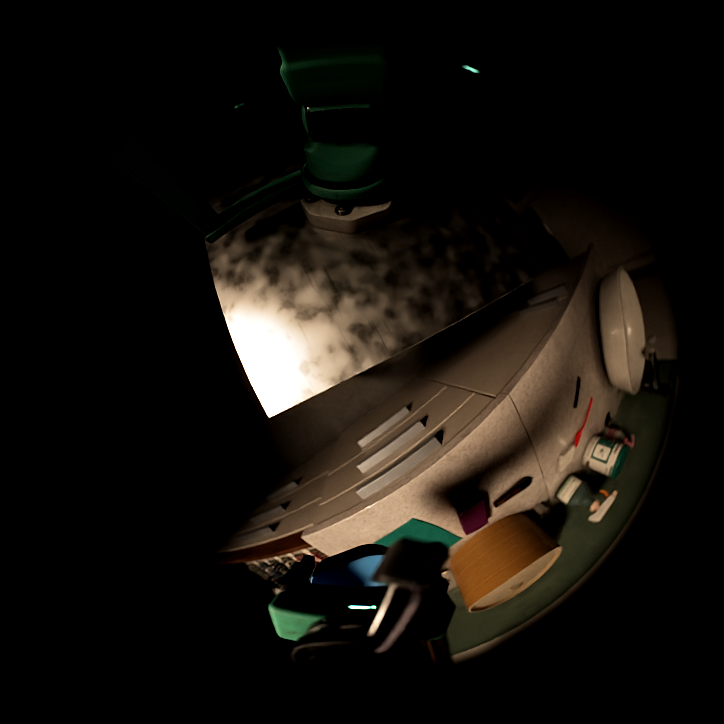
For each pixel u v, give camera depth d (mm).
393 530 337
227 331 1270
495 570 186
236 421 1261
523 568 140
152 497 997
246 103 540
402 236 346
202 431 1265
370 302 345
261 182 353
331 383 344
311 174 249
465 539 333
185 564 680
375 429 734
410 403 805
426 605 52
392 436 644
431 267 344
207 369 1270
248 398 1261
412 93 670
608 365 279
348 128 139
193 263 1149
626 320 278
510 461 335
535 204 969
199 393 1269
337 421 1250
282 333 347
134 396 1068
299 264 348
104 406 695
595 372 330
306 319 346
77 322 777
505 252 342
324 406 1253
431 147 1269
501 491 334
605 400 326
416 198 346
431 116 881
